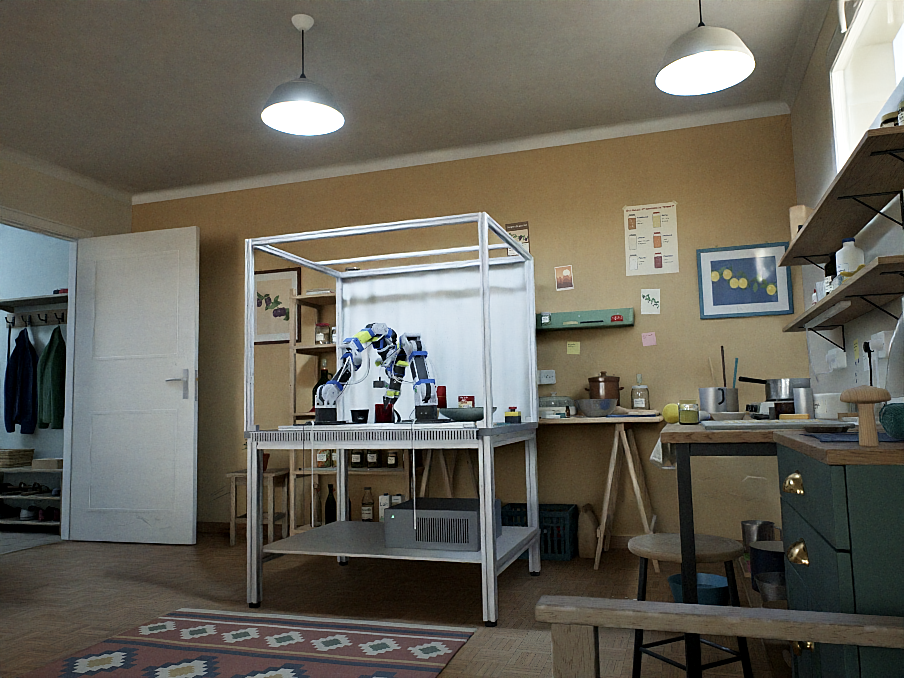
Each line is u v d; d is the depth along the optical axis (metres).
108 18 2.963
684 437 1.678
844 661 0.964
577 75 3.577
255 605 2.988
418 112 3.979
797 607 1.441
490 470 2.704
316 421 3.024
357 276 3.926
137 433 4.597
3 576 3.693
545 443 4.232
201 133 4.205
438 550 2.935
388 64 3.416
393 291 3.884
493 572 2.667
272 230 4.966
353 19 3.015
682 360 4.023
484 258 2.772
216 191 5.142
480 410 3.334
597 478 4.118
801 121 3.639
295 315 4.477
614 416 3.579
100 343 4.743
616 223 4.207
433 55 3.339
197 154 4.544
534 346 3.559
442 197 4.577
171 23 3.012
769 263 3.914
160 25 3.026
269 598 3.134
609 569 3.530
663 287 4.090
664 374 4.048
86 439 4.708
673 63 2.671
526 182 4.405
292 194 4.939
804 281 3.806
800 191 3.778
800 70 3.528
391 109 3.930
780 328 3.875
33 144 4.313
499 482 4.301
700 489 3.936
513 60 3.406
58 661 2.370
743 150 4.013
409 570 3.611
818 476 1.080
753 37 3.243
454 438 2.722
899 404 1.120
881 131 1.617
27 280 5.658
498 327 3.668
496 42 3.233
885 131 1.614
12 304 5.535
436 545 2.948
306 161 4.719
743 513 3.856
